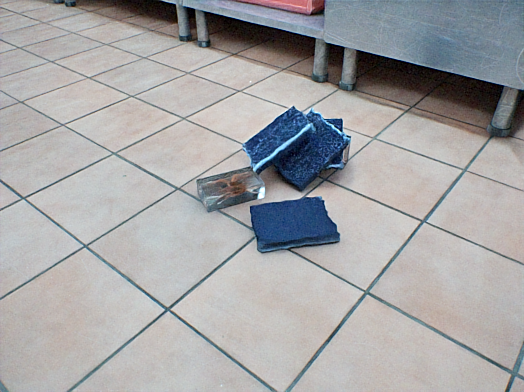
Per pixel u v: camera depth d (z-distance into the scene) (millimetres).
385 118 1058
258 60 1365
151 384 527
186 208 791
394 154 930
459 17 876
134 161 914
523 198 808
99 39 1531
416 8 920
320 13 1229
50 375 537
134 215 778
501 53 859
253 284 649
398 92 1174
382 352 559
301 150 832
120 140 983
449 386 523
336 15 1043
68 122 1054
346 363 547
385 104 1117
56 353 561
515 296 629
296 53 1411
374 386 523
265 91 1184
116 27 1639
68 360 553
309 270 670
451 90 1182
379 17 979
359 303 622
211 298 629
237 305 619
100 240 726
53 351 563
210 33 1577
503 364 545
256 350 562
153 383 528
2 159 923
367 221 760
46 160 919
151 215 776
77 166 901
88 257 695
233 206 794
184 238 728
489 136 987
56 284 651
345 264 680
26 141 981
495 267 673
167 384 527
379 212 779
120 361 551
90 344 571
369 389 520
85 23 1681
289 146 796
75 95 1171
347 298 627
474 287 642
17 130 1022
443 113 1077
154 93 1178
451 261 684
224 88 1200
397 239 724
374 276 660
